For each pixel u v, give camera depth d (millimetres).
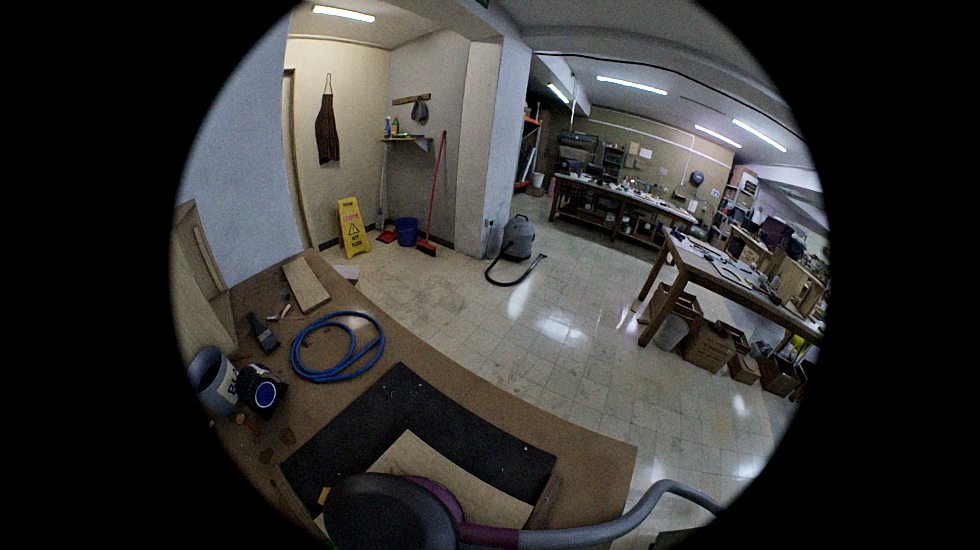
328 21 799
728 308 2097
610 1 676
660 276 2602
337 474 176
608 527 133
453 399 332
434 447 253
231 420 150
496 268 2278
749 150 2460
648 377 1270
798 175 1407
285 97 1125
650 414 1023
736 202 3149
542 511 180
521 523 162
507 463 246
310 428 219
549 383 1233
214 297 325
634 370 1328
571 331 1632
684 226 4364
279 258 576
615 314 1850
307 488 138
